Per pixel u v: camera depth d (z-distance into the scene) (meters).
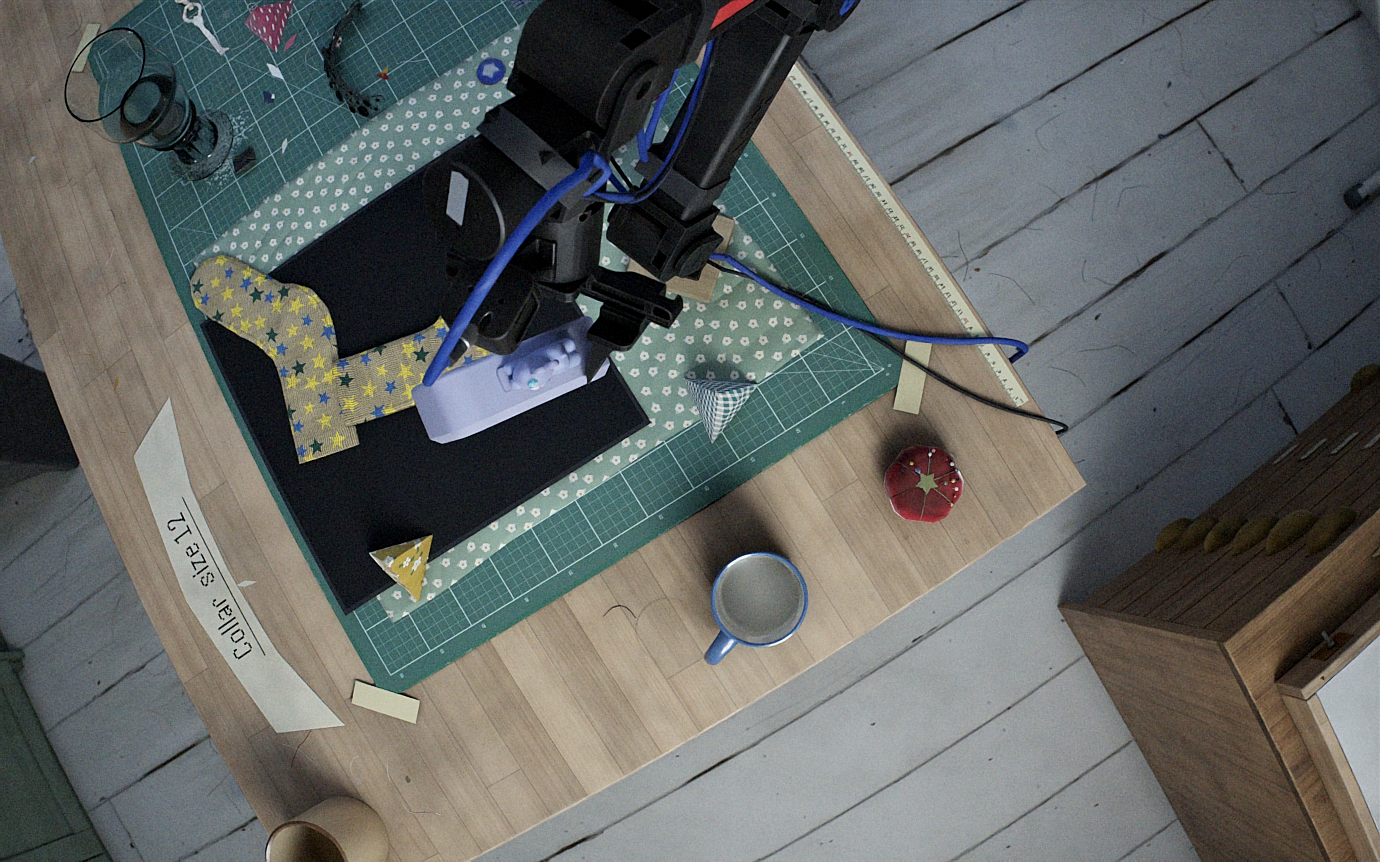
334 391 0.984
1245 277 1.859
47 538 1.965
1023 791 1.779
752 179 0.991
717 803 1.816
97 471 1.008
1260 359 1.839
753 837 1.803
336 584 0.969
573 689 0.949
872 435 0.958
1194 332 1.854
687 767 1.827
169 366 1.015
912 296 0.971
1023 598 1.822
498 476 0.971
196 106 1.047
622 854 1.815
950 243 1.906
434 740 0.952
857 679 1.830
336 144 1.026
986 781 1.787
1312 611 1.038
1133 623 1.398
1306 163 1.876
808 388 0.964
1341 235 1.853
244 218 1.024
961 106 1.936
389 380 0.982
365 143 1.024
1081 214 1.896
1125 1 1.942
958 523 0.944
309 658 0.969
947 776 1.793
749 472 0.959
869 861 1.783
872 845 1.787
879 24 1.967
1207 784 1.431
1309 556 1.125
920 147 1.931
